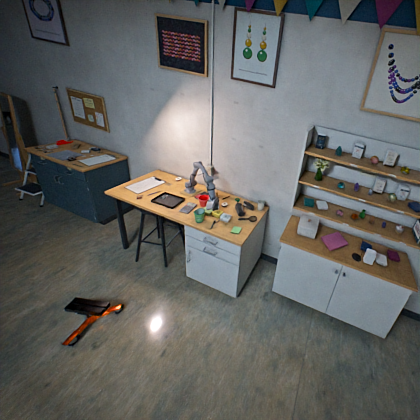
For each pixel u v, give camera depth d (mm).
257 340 1761
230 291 1955
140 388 1397
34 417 1221
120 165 2577
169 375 1478
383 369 1728
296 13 1557
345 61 1568
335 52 1567
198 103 2065
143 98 2245
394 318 1759
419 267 1958
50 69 2511
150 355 1557
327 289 1871
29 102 2841
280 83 1764
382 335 1862
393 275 1668
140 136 2446
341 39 1528
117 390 1372
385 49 1457
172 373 1490
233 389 1469
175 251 2417
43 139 3033
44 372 1388
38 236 2289
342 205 1961
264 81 1782
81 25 2163
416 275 1996
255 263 2353
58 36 2282
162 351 1590
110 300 1843
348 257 1760
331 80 1640
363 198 1628
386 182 1768
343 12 1440
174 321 1782
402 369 1751
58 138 2920
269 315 1958
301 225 1874
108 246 2326
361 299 1795
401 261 1826
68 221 2542
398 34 1408
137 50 2067
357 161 1612
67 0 2111
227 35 1760
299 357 1704
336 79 1627
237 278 1862
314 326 1939
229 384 1489
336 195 1945
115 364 1481
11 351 1451
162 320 1773
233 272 1849
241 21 1674
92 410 1280
